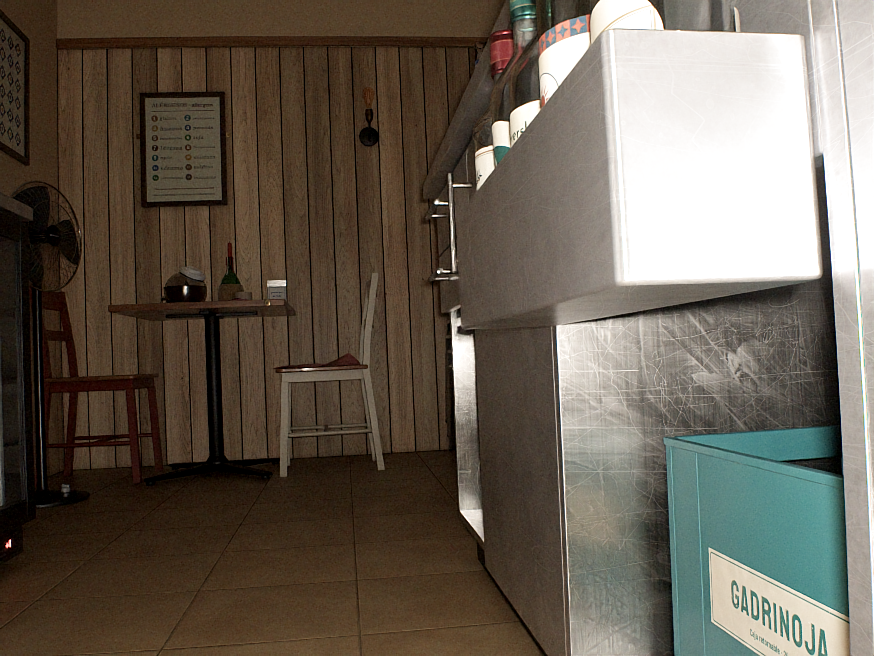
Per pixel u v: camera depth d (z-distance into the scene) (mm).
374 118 3899
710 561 698
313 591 1558
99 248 3705
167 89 3777
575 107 393
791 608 567
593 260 375
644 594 822
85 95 3728
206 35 3812
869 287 326
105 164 3726
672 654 823
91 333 3683
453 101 3953
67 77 3720
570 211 409
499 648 1208
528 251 504
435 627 1318
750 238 351
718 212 349
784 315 856
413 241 3896
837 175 345
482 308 678
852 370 340
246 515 2387
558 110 423
